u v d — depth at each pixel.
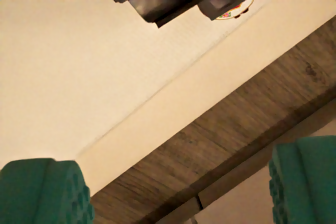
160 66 0.535
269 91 1.710
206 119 1.725
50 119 0.546
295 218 0.090
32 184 0.101
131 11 0.489
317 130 1.787
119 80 0.535
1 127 0.539
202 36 0.524
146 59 0.526
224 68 0.556
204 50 0.535
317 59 1.670
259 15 0.524
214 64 0.550
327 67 1.701
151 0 0.288
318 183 0.094
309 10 0.534
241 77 0.570
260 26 0.533
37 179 0.101
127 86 0.542
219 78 0.563
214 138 1.788
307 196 0.093
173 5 0.294
